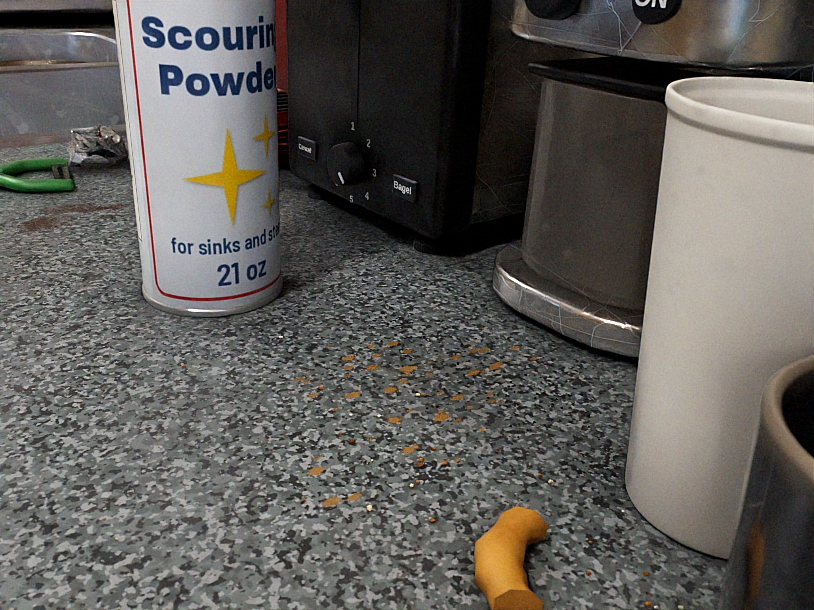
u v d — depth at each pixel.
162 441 0.281
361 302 0.399
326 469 0.271
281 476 0.266
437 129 0.421
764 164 0.184
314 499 0.256
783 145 0.179
